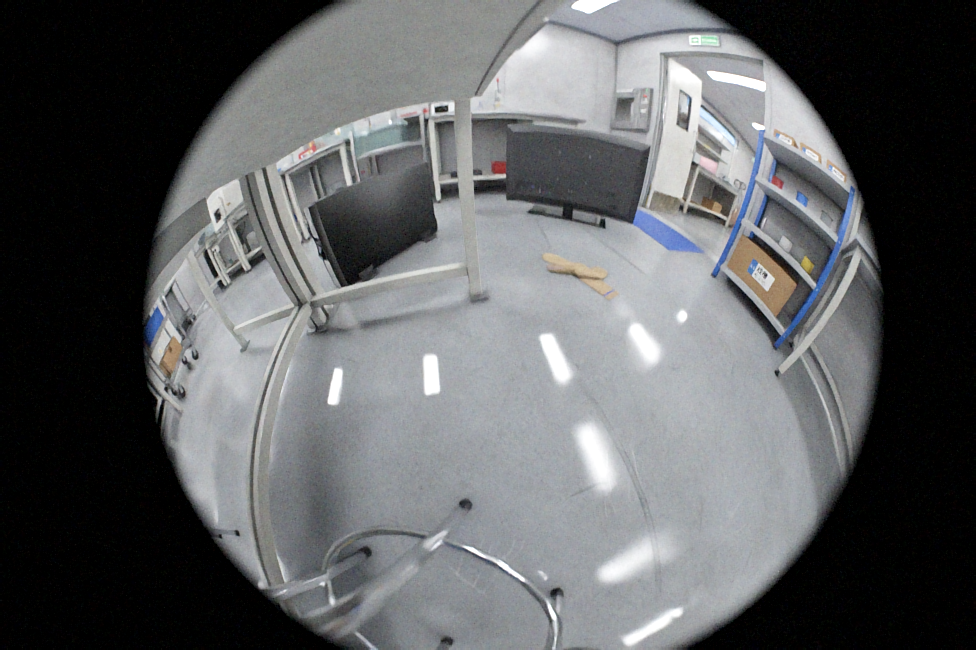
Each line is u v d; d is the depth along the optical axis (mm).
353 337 642
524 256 1008
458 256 1004
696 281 971
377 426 446
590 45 891
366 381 532
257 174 193
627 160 1002
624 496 343
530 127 1054
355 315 718
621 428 464
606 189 1202
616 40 720
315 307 597
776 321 595
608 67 1149
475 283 739
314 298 581
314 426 404
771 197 529
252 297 845
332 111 130
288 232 426
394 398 507
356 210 705
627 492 348
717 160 2143
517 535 298
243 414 323
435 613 123
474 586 200
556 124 1350
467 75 156
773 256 668
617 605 127
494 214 1443
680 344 650
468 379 562
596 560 239
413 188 924
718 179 1809
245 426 298
